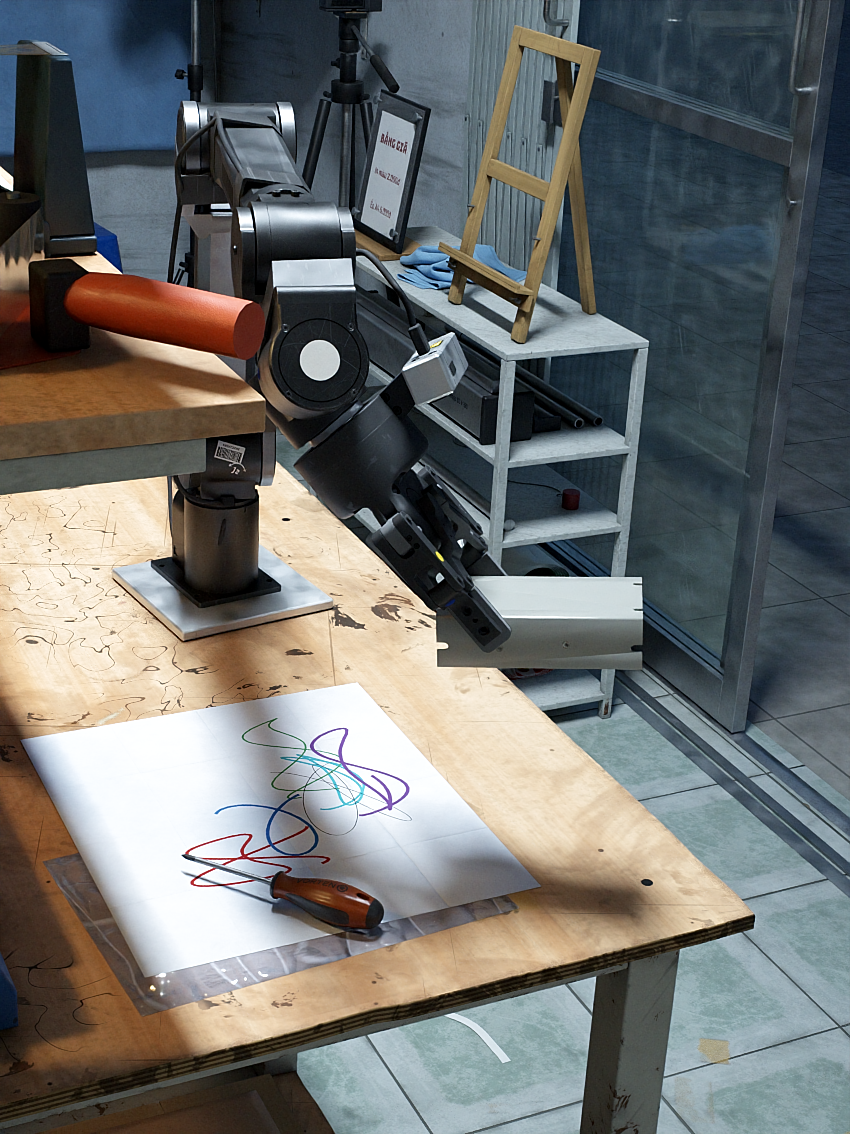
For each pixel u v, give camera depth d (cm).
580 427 307.9
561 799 131.2
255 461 152.9
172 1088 199.4
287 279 106.4
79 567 163.9
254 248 110.0
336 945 113.8
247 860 121.9
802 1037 242.9
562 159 280.1
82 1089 100.9
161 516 175.7
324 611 158.0
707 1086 232.8
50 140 112.4
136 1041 104.4
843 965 258.1
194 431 91.0
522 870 122.5
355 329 105.6
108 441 89.2
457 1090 229.8
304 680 146.1
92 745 134.9
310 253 110.7
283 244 110.3
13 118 455.5
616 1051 124.8
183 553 160.2
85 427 88.5
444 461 330.1
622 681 334.1
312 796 129.8
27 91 115.6
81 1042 104.1
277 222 110.5
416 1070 232.9
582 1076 233.4
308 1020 106.9
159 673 146.0
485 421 296.1
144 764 132.7
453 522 118.4
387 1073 232.1
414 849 124.2
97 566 164.3
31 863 120.4
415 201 385.5
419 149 326.6
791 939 263.2
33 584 160.2
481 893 119.7
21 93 117.0
